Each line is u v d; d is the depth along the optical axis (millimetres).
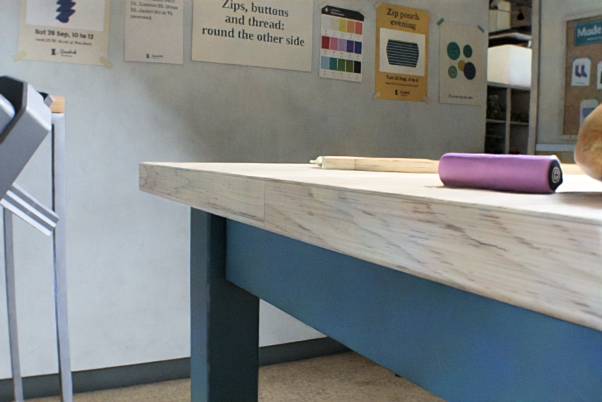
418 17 2492
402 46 2464
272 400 1972
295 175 400
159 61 1963
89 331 1939
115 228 1952
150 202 2003
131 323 2009
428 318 332
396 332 359
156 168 602
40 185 1818
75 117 1851
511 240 191
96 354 1957
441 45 2570
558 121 3662
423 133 2567
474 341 299
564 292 172
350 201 278
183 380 2119
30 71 1766
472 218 207
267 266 526
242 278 579
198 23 2016
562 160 3636
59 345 1208
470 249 208
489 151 5582
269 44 2158
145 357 2045
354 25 2335
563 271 172
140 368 2052
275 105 2200
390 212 250
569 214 173
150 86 1962
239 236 583
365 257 269
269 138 2202
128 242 1978
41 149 1808
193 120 2049
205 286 621
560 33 3610
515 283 189
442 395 321
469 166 299
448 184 316
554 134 3695
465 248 210
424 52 2526
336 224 290
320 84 2286
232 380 640
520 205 198
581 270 166
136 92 1941
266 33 2147
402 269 244
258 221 374
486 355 291
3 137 295
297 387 2092
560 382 250
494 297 199
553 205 201
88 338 1939
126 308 1996
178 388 2042
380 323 374
